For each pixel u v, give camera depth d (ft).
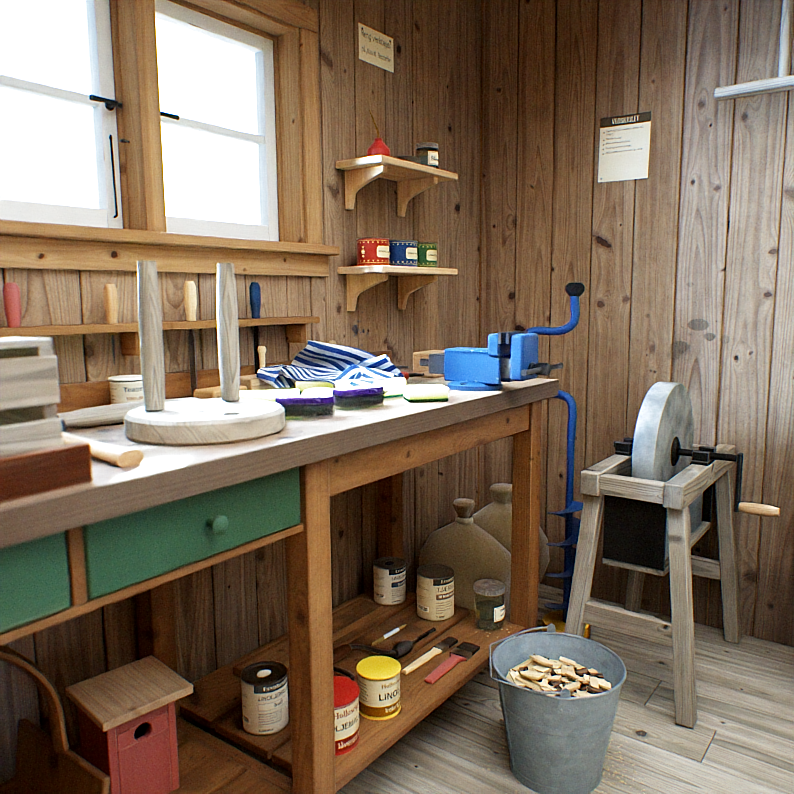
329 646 4.303
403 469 4.844
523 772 5.328
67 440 3.522
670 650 7.359
